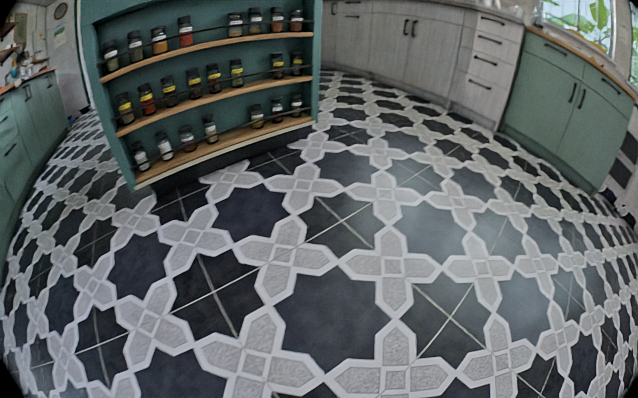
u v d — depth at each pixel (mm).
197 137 746
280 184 791
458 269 540
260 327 423
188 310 426
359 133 1121
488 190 818
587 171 802
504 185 854
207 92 678
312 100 892
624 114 375
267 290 494
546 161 1136
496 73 1109
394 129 1190
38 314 207
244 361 359
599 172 705
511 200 773
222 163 843
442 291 493
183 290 463
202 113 710
